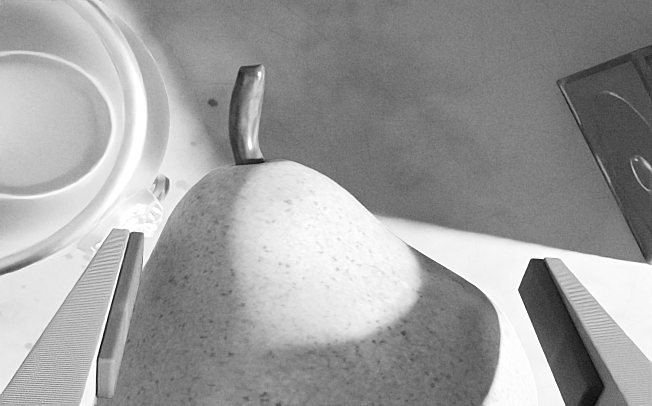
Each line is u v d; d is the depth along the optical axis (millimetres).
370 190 297
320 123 296
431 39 294
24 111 290
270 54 295
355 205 146
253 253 134
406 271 139
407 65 294
